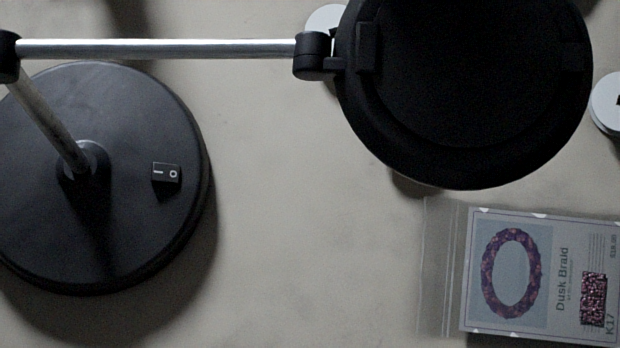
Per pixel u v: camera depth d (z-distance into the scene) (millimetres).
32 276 972
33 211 978
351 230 992
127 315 982
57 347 978
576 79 697
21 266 972
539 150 691
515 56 696
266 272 987
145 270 972
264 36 1029
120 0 1040
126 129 990
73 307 985
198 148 990
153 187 980
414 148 690
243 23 1032
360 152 1006
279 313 979
